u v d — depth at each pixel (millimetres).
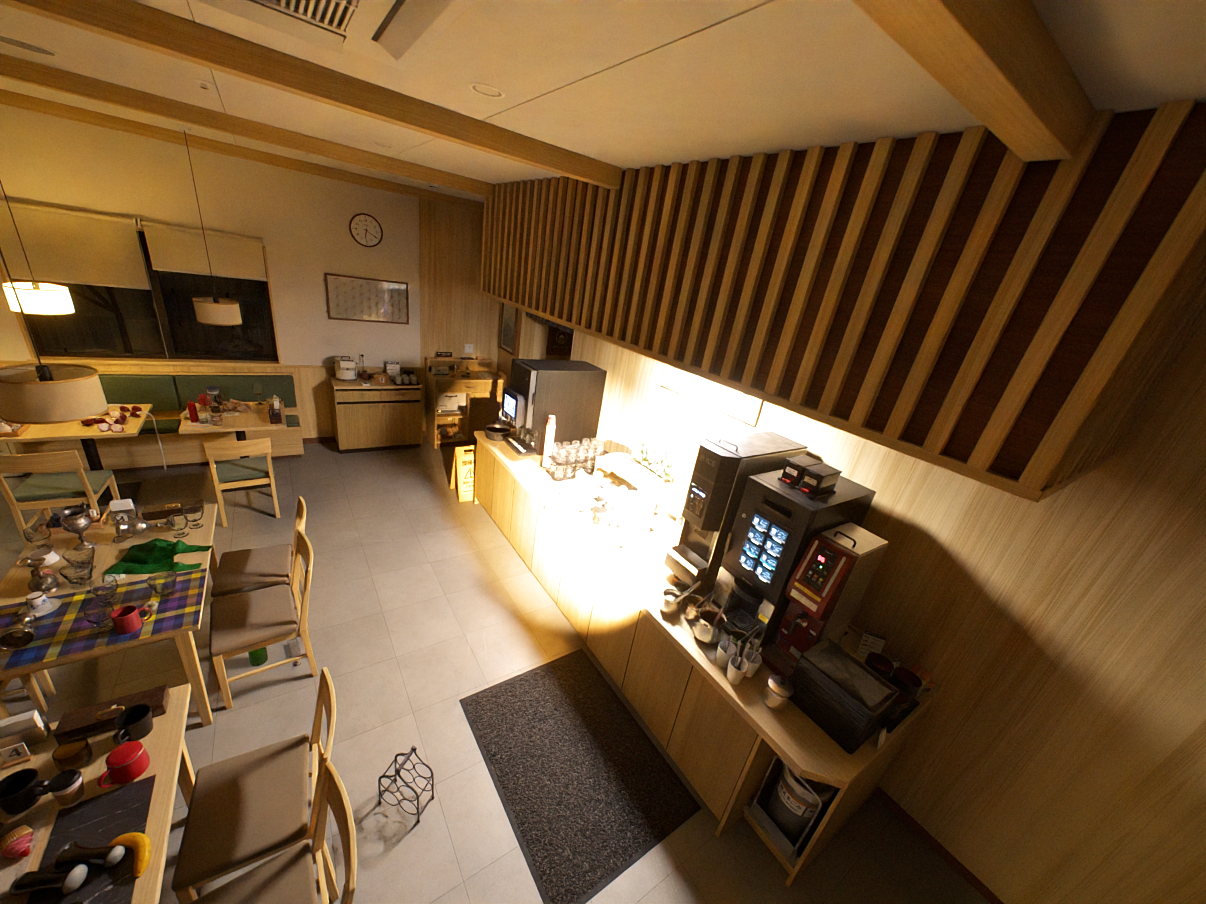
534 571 3741
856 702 1805
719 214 1831
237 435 4329
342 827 1475
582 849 2127
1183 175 931
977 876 2233
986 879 2203
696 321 1992
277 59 1478
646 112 1447
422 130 1790
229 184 4242
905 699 2001
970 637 2142
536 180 2995
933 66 751
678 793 2424
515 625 3341
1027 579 1951
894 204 1325
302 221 4637
